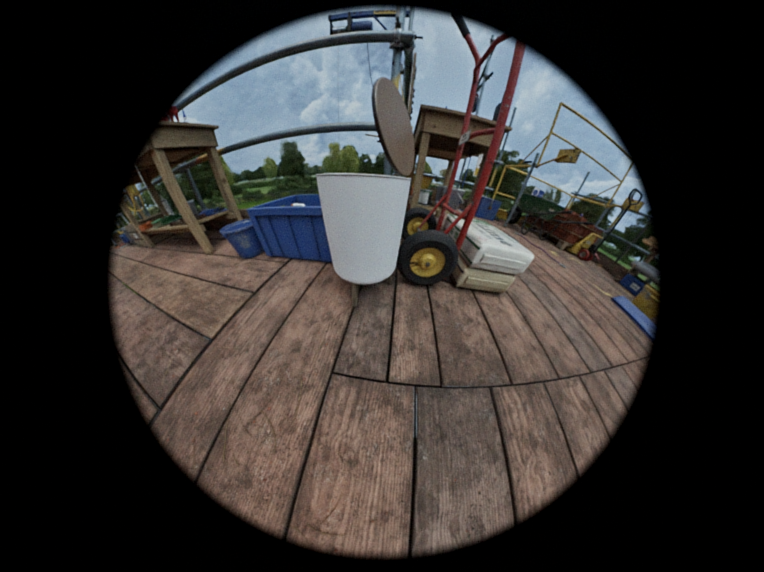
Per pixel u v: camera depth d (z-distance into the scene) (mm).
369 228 285
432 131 580
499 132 247
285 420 215
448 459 185
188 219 500
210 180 20016
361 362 337
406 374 321
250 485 113
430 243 442
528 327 443
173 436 113
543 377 295
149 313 294
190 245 770
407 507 126
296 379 284
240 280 520
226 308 400
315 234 567
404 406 265
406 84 583
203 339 298
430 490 146
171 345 250
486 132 279
